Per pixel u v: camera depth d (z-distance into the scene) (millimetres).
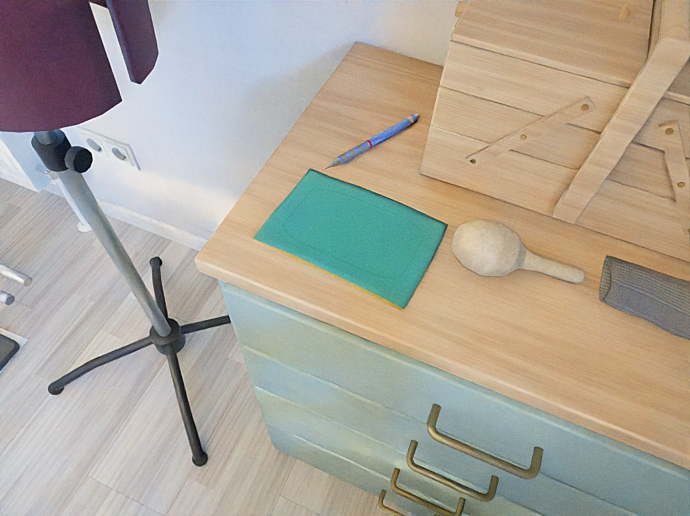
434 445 570
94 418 1083
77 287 1268
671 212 432
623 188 432
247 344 559
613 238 486
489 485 563
